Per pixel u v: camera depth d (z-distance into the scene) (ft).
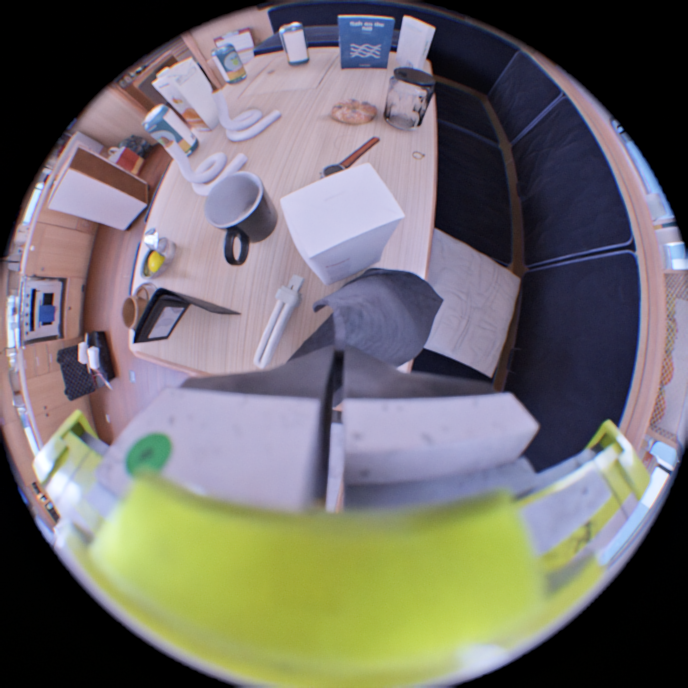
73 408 3.044
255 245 1.025
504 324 1.704
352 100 0.779
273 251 1.030
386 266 1.033
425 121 0.872
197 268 1.042
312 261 0.619
